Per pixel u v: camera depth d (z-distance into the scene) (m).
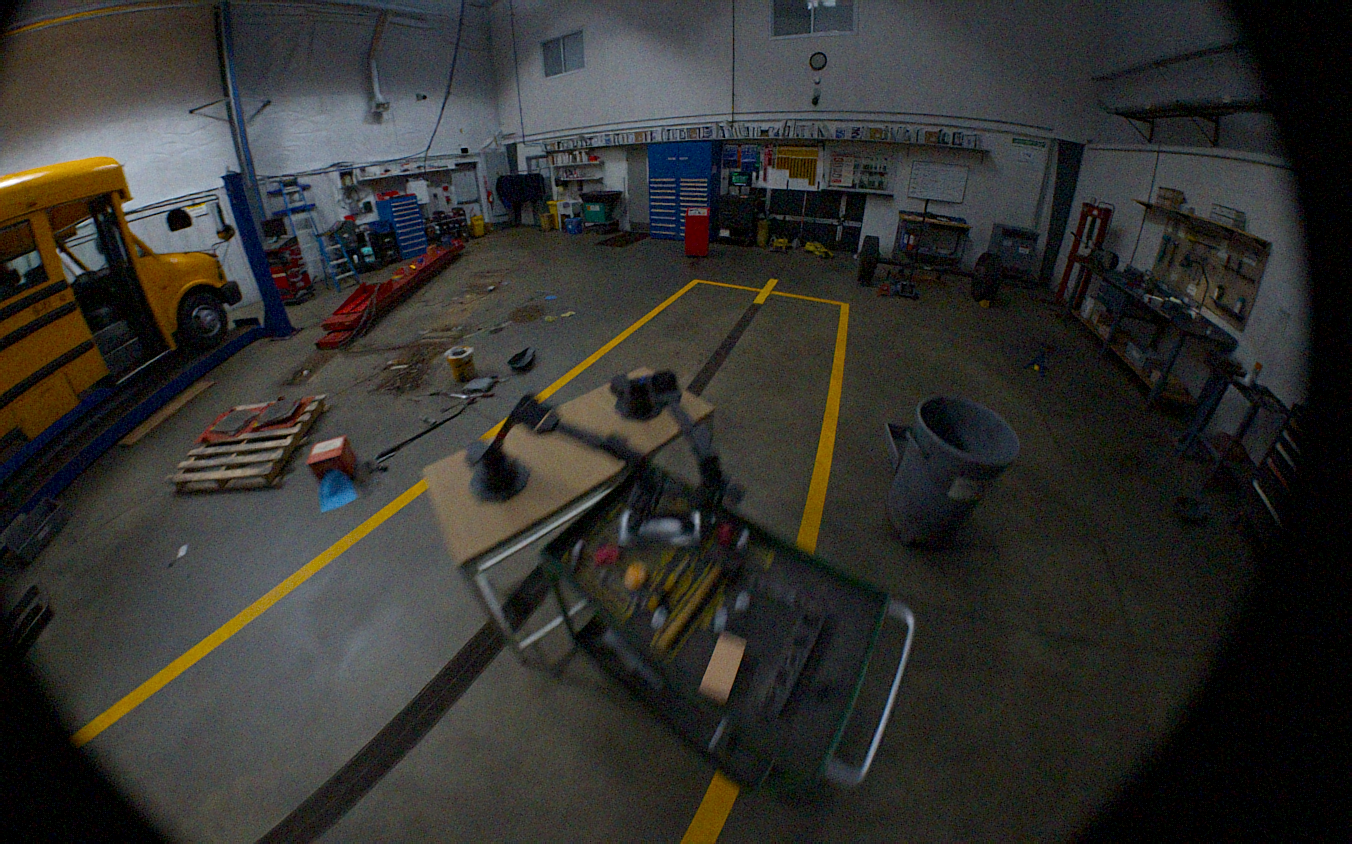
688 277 5.846
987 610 1.196
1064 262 4.565
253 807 0.545
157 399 2.790
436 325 4.551
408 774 0.843
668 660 0.692
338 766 0.805
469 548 0.958
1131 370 2.562
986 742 0.731
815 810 0.722
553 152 10.095
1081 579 1.130
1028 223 4.985
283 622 1.284
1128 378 2.457
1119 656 0.725
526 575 1.655
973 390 2.708
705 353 3.603
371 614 1.409
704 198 7.584
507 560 1.729
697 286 5.431
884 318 4.137
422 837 0.655
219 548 1.568
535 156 10.498
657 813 0.787
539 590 1.602
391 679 1.159
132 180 3.874
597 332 4.149
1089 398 2.336
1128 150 2.837
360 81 7.026
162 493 1.837
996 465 1.176
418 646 1.305
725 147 7.568
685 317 4.419
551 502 1.111
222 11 3.805
